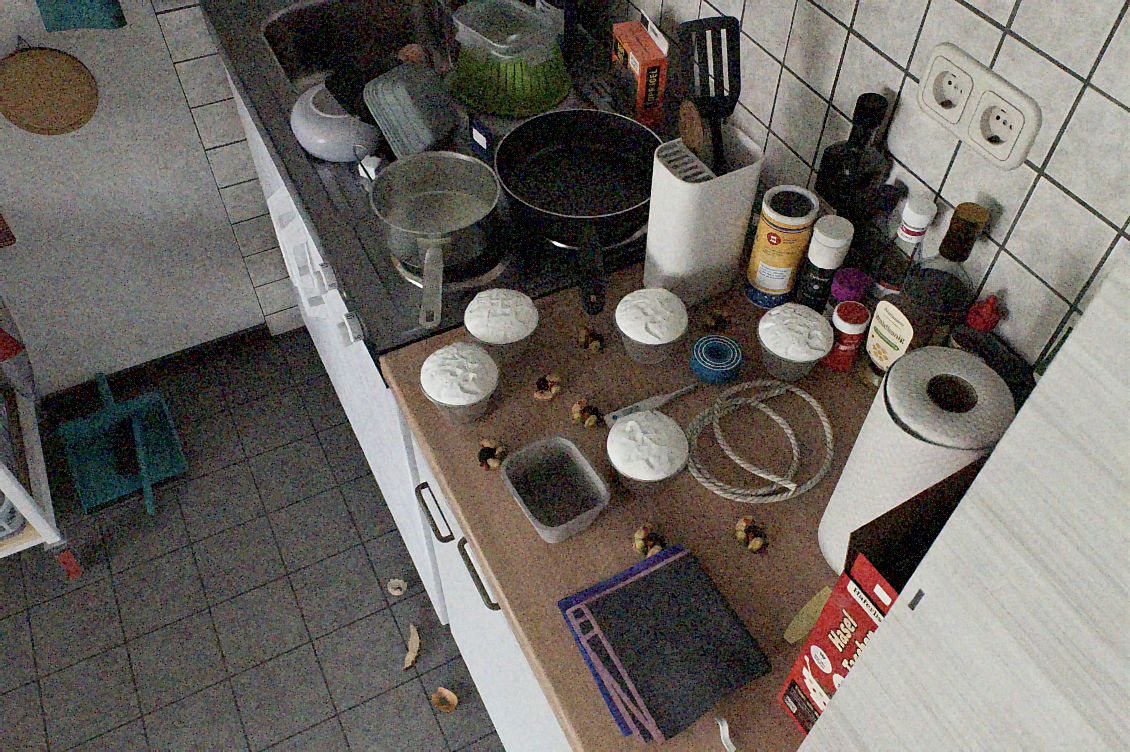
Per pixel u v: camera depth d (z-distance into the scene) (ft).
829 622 2.299
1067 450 1.131
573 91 4.782
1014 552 1.285
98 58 5.437
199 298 7.013
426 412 3.467
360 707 5.675
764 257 3.651
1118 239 2.788
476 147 4.473
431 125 4.200
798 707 2.666
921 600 1.535
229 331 7.381
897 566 2.268
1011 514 1.263
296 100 4.786
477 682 5.276
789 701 2.706
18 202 5.824
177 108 5.878
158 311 6.920
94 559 6.304
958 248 3.161
